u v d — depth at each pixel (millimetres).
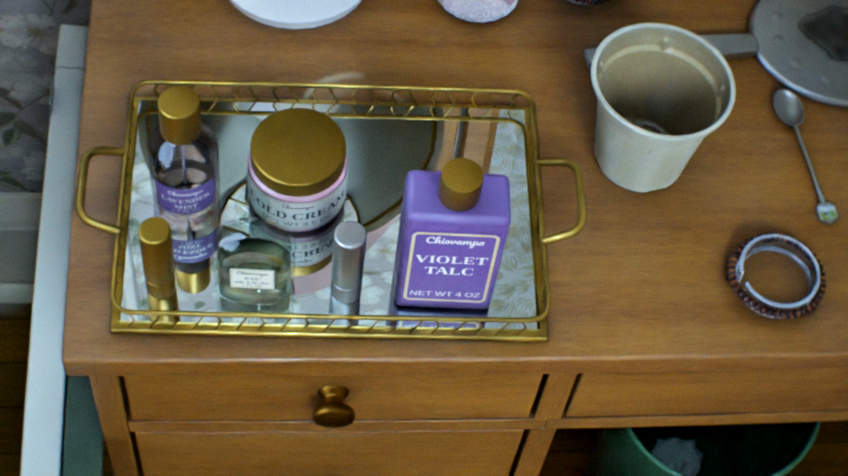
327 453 1099
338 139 955
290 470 1123
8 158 1585
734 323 981
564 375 1005
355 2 1082
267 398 1017
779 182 1042
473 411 1049
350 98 1051
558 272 991
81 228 981
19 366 1737
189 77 1050
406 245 897
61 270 1130
